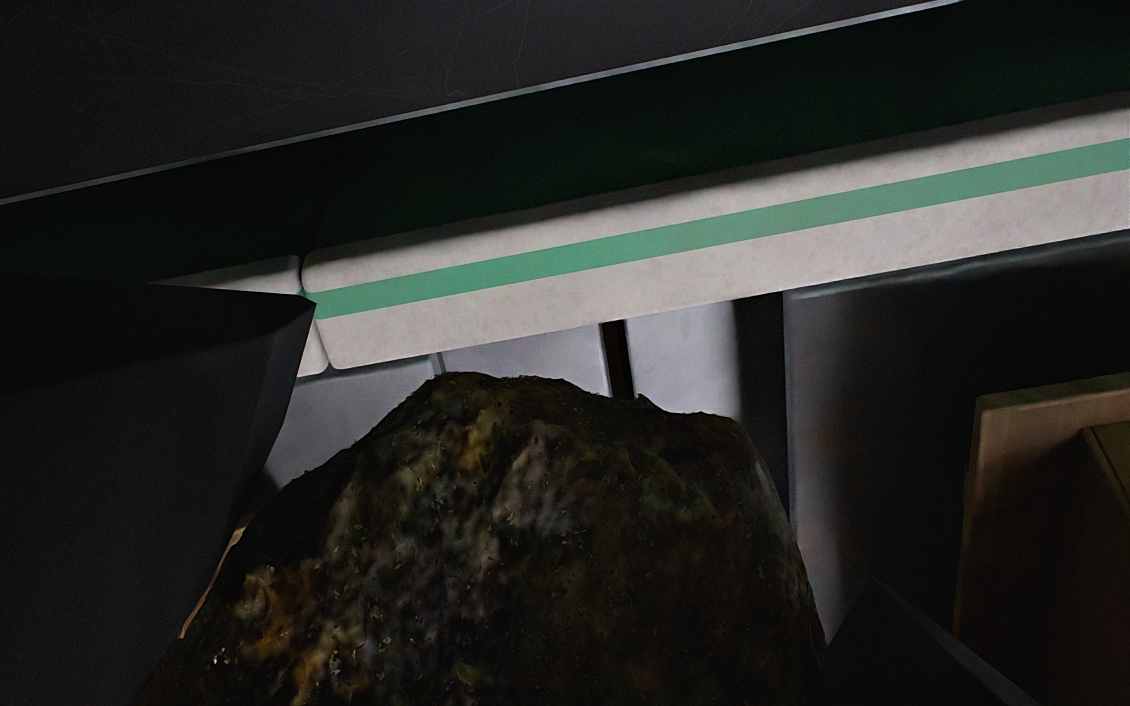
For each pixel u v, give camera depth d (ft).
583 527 0.215
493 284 0.736
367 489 0.229
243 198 0.841
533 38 0.754
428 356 1.797
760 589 0.221
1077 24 0.755
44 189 0.830
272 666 0.220
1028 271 1.668
